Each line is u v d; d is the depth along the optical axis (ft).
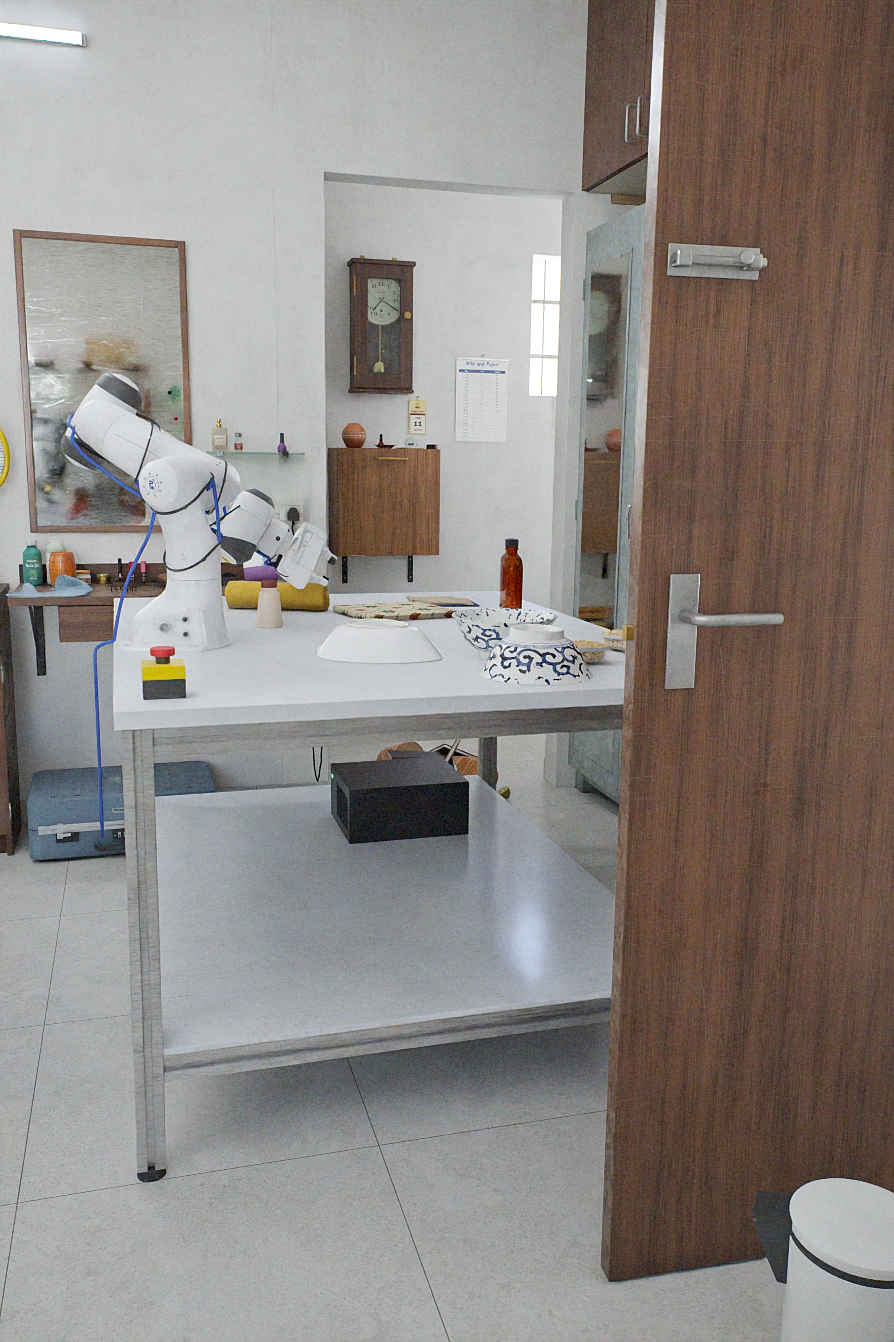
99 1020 7.943
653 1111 5.337
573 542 13.237
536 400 16.605
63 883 10.473
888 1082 5.634
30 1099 6.968
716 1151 5.463
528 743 15.910
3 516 11.501
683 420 4.751
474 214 15.879
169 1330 5.154
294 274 11.849
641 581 4.837
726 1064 5.387
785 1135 5.543
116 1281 5.452
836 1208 4.639
